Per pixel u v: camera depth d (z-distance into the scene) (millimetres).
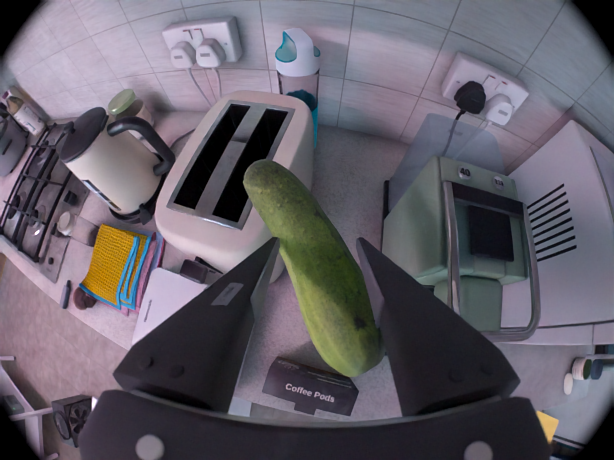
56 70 370
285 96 311
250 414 1060
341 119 503
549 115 287
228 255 241
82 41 303
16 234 418
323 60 368
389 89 394
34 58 300
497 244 194
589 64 152
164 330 65
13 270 1256
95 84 451
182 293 378
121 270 389
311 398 282
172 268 420
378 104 436
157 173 425
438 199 220
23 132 622
